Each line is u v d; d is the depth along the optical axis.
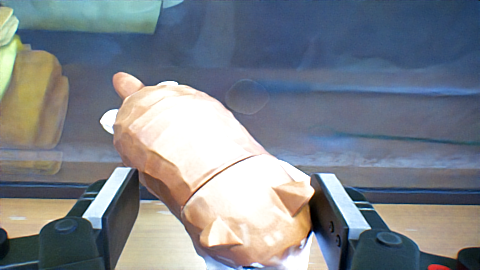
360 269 0.080
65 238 0.091
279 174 0.127
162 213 0.437
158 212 0.438
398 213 0.448
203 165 0.126
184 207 0.126
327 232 0.111
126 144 0.143
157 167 0.132
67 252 0.086
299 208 0.114
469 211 0.453
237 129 0.140
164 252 0.408
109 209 0.106
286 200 0.116
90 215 0.103
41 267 0.081
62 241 0.090
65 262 0.082
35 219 0.427
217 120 0.136
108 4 0.494
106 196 0.114
